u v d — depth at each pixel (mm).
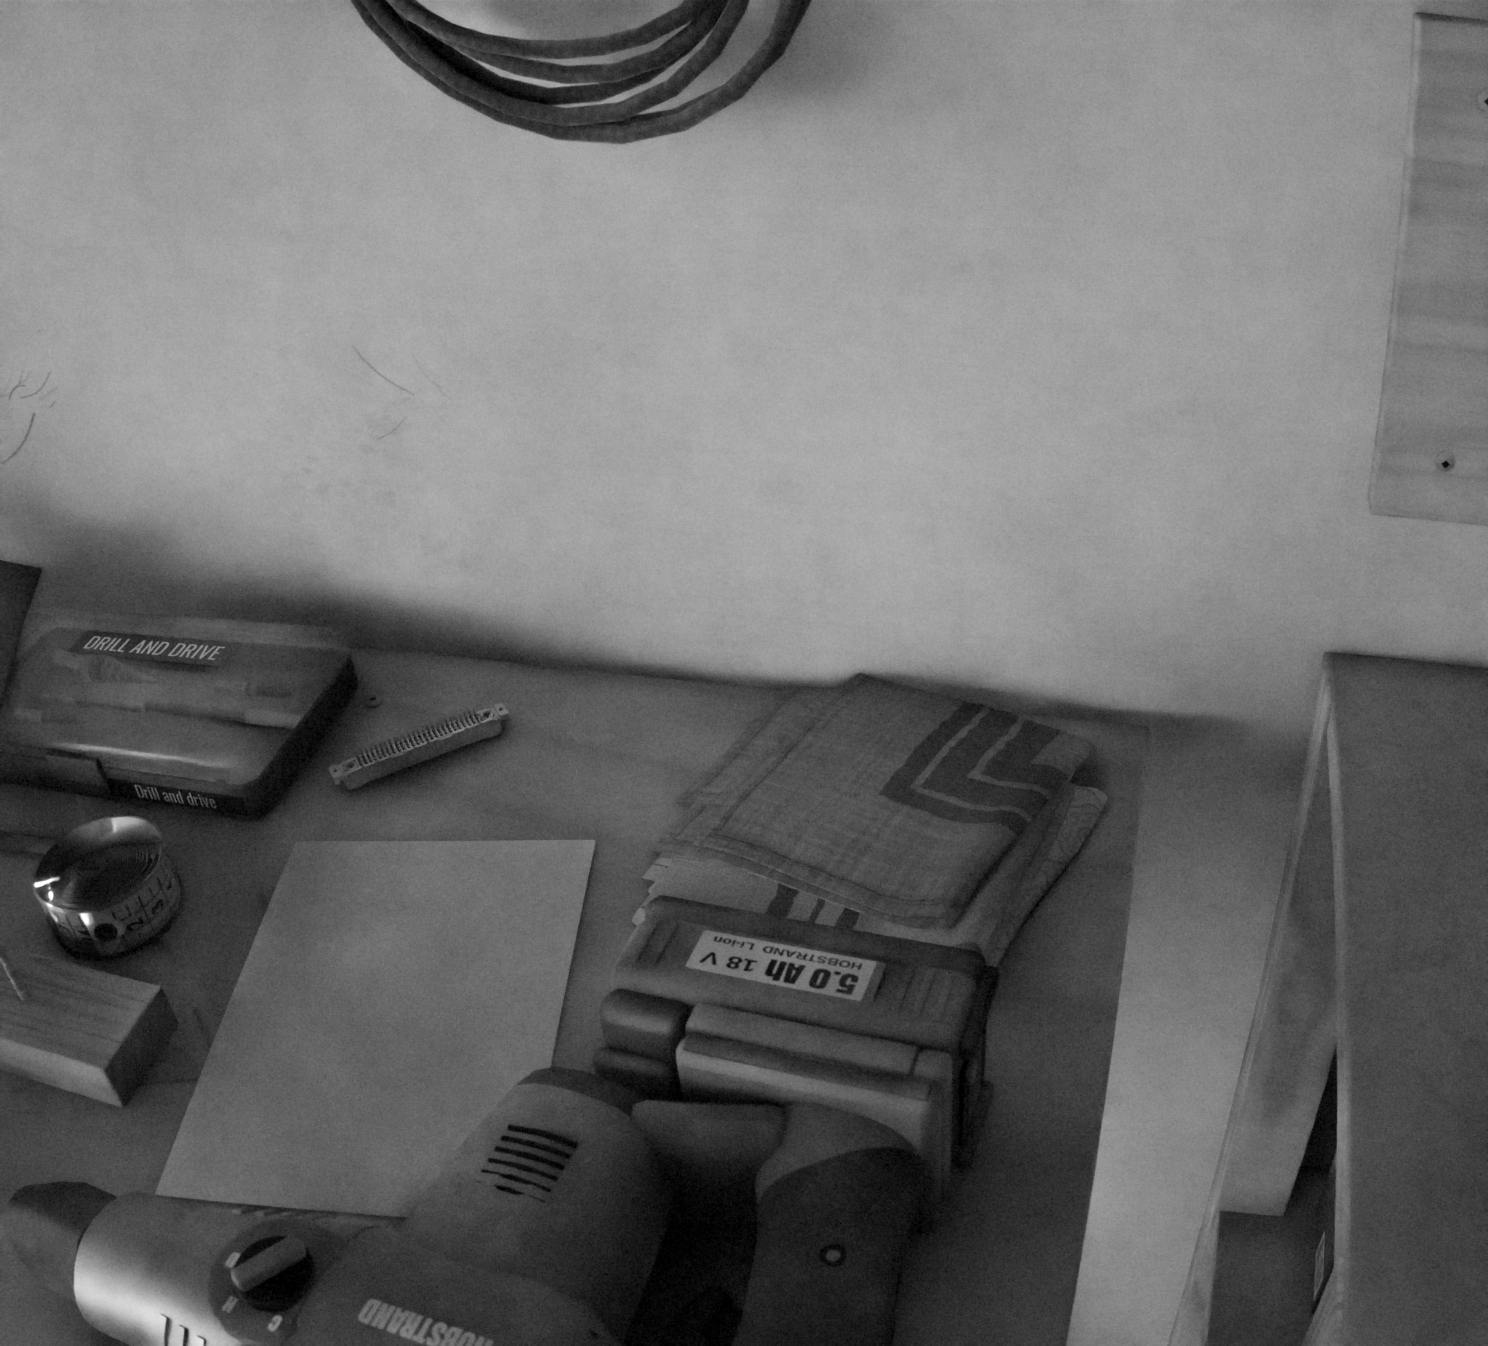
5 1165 533
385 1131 543
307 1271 399
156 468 818
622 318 684
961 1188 505
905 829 642
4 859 696
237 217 707
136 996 577
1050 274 614
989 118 582
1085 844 649
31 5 663
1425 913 525
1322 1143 869
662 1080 493
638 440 720
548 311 692
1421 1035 477
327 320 729
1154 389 630
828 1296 410
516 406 728
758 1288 420
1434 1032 477
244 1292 392
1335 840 577
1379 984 499
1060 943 601
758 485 716
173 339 762
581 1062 569
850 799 661
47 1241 440
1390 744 609
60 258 751
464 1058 573
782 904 619
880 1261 424
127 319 763
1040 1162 511
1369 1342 383
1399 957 509
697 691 770
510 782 719
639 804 698
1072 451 659
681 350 685
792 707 730
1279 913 745
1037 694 739
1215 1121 882
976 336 640
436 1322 386
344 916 646
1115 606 698
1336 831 578
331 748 754
